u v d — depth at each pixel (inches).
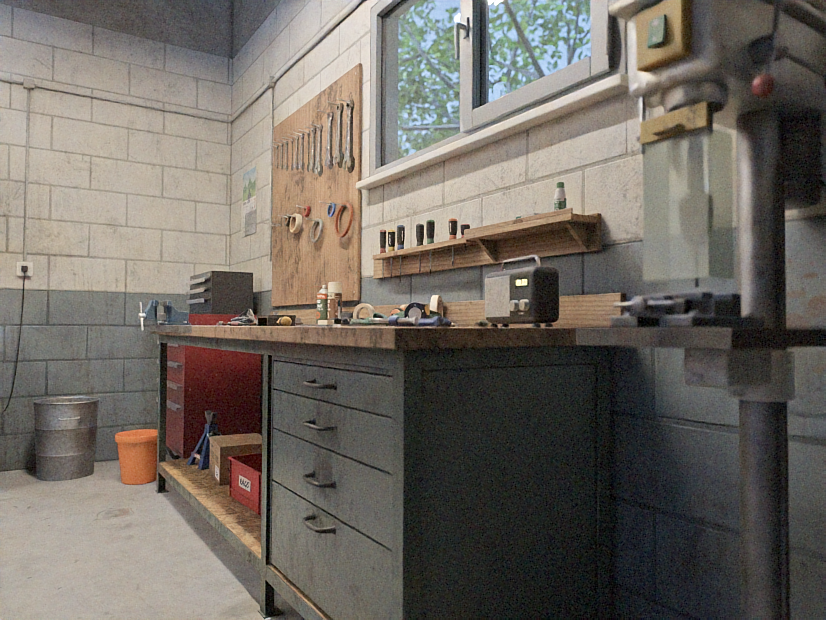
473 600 53.34
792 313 49.77
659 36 38.84
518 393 56.71
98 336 161.25
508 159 78.96
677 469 58.11
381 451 53.12
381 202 106.10
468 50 84.92
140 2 168.58
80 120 160.08
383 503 52.66
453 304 86.39
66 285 157.47
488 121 81.31
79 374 158.62
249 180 165.87
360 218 111.84
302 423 63.54
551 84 71.56
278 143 143.16
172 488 134.54
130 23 167.07
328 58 125.50
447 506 52.04
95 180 161.66
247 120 169.13
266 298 153.52
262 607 75.91
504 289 65.04
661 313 37.35
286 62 145.41
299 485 67.99
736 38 38.20
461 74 87.60
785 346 36.40
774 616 43.23
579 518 60.74
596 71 66.02
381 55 109.42
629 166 63.31
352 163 113.67
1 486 135.54
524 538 56.72
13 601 79.15
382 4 107.15
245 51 171.81
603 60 65.26
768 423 43.65
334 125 120.49
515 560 56.06
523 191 76.50
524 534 56.73
